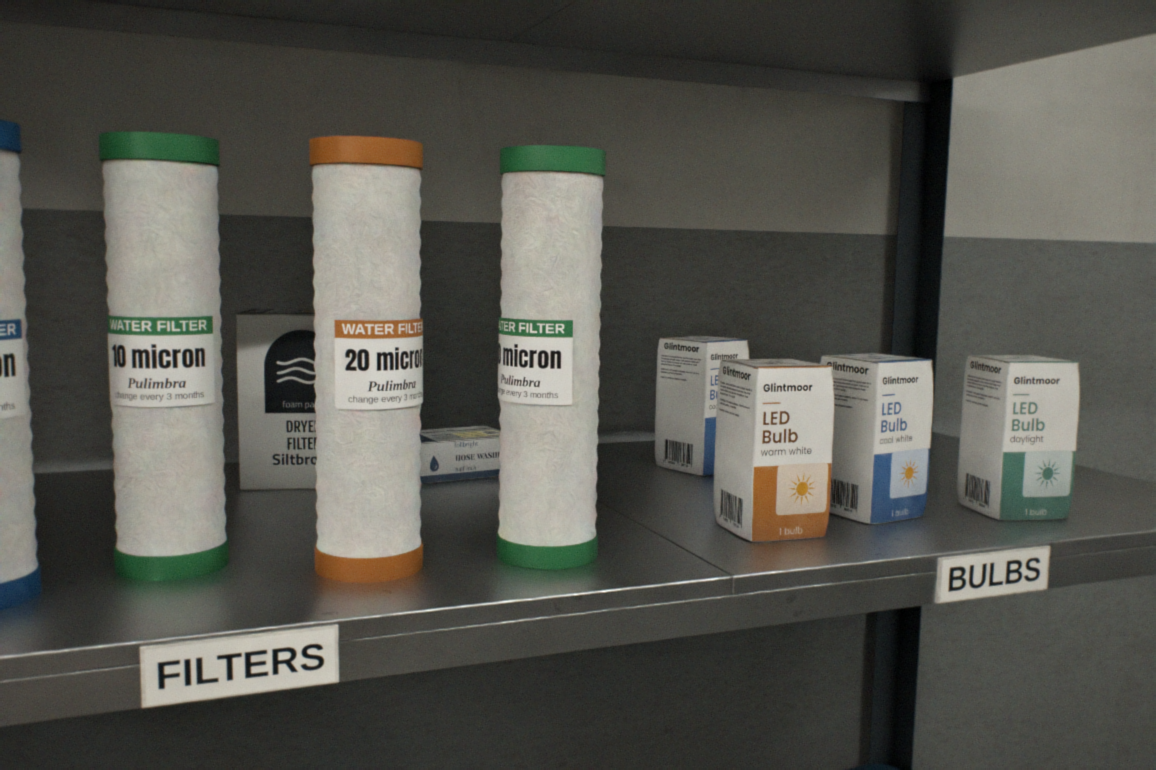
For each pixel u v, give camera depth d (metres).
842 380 0.762
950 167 1.210
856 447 0.753
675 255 1.093
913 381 0.753
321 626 0.534
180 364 0.584
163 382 0.581
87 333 0.895
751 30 0.916
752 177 1.116
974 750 1.333
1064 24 0.874
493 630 0.569
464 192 1.002
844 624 1.232
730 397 0.717
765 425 0.687
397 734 1.042
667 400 0.930
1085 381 1.328
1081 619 1.375
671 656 1.149
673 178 1.081
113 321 0.582
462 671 1.060
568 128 1.033
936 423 1.247
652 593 0.603
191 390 0.589
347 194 0.572
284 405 0.821
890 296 1.200
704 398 0.898
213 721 0.974
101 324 0.898
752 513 0.694
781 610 0.638
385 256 0.580
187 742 0.967
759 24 0.893
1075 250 1.295
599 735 1.128
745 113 1.103
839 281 1.172
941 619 1.286
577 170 0.602
